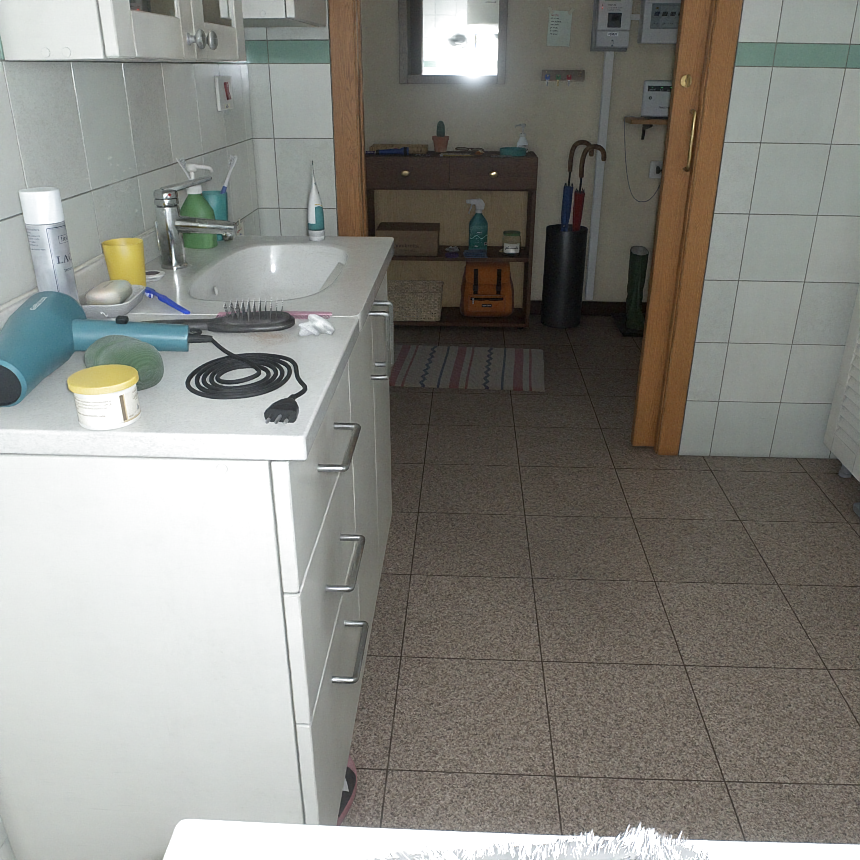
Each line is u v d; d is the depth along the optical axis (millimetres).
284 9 1719
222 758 1008
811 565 2059
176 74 1675
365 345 1439
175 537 868
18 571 899
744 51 2128
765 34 2108
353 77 2200
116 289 1197
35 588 908
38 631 934
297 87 2221
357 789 1416
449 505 2341
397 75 3703
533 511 2311
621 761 1475
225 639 925
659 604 1910
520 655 1744
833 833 1330
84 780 1038
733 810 1374
